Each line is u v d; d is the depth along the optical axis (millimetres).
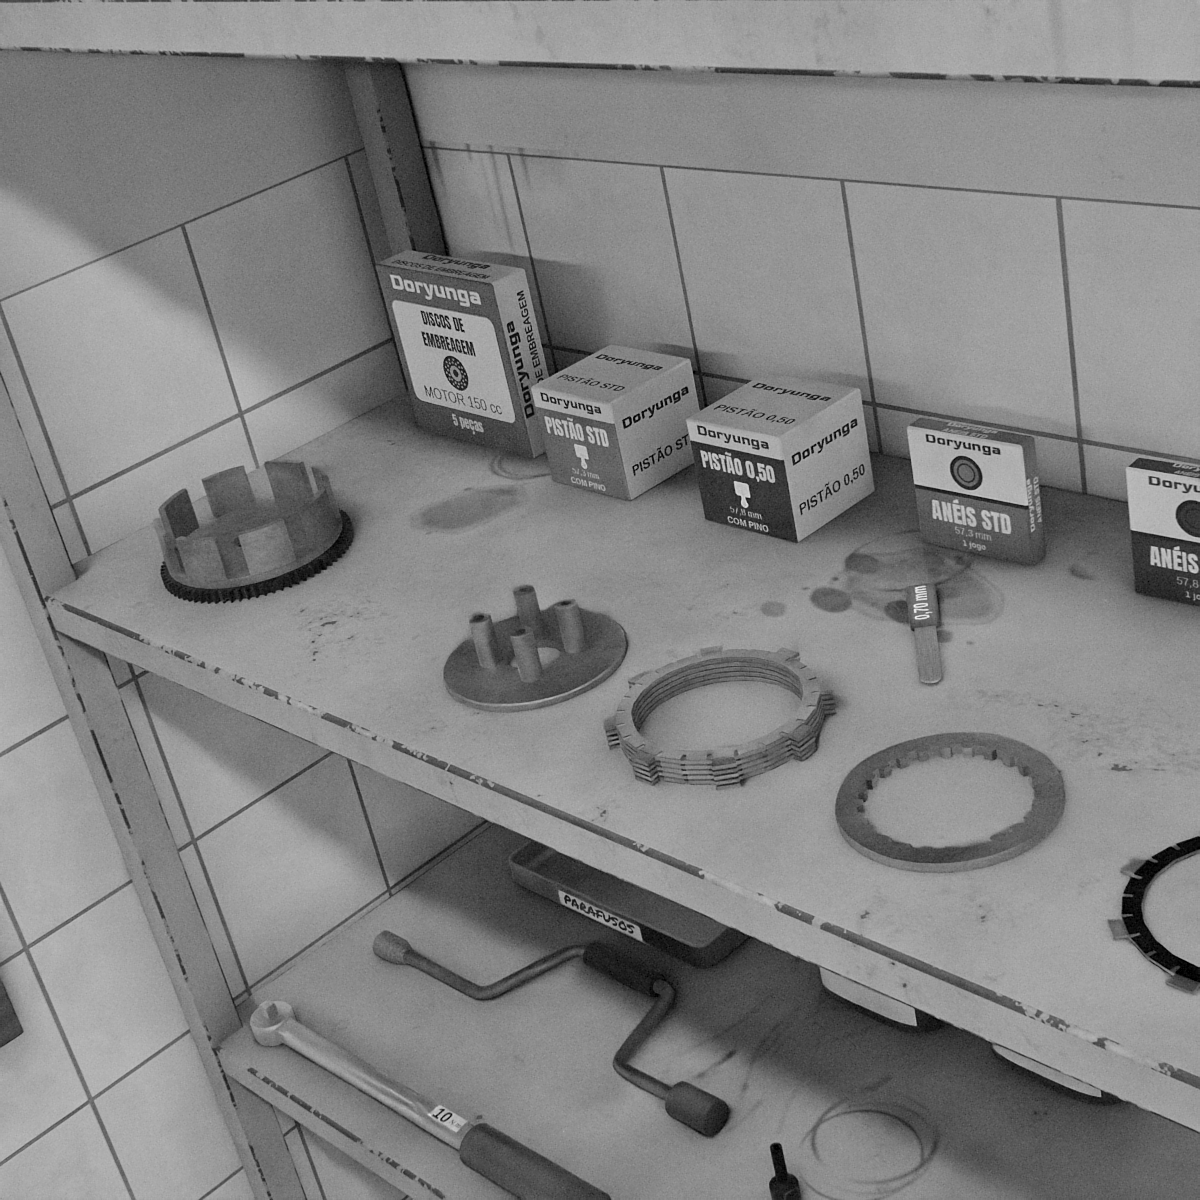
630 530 1202
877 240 1160
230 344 1415
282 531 1215
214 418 1419
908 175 1120
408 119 1409
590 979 1453
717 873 873
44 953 1416
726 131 1205
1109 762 890
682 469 1266
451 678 1070
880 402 1221
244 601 1219
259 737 1511
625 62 668
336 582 1218
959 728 938
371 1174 1699
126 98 1315
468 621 1136
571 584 1153
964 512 1079
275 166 1409
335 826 1584
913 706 963
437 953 1517
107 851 1435
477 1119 1342
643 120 1252
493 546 1220
